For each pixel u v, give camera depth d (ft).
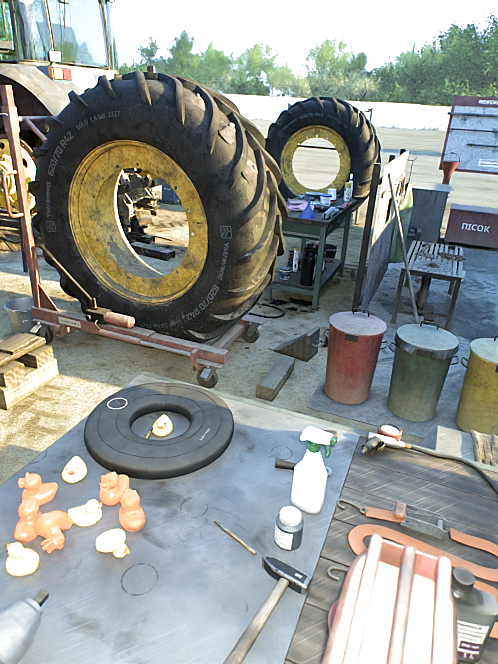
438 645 1.885
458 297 16.913
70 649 3.274
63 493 4.537
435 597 2.094
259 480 4.821
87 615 3.493
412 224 21.079
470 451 5.690
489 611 3.106
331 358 10.348
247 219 9.519
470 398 9.526
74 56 19.207
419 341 9.429
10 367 9.666
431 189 20.319
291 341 12.723
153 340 10.898
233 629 3.454
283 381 11.000
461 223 22.885
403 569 2.191
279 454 5.192
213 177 9.444
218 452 4.982
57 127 10.363
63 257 11.760
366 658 2.003
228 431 5.231
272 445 5.322
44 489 4.383
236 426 5.599
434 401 9.919
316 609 3.622
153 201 19.815
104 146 10.292
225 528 4.223
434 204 20.436
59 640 3.324
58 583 3.708
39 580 3.722
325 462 5.113
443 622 1.968
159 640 3.358
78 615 3.489
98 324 11.317
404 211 17.435
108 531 4.002
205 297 10.645
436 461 5.222
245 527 4.283
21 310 12.126
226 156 9.296
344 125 23.057
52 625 3.415
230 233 9.782
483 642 3.205
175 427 5.525
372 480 4.907
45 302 11.872
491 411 9.313
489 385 9.126
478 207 23.334
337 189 24.645
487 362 8.993
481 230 22.673
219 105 9.842
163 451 4.852
